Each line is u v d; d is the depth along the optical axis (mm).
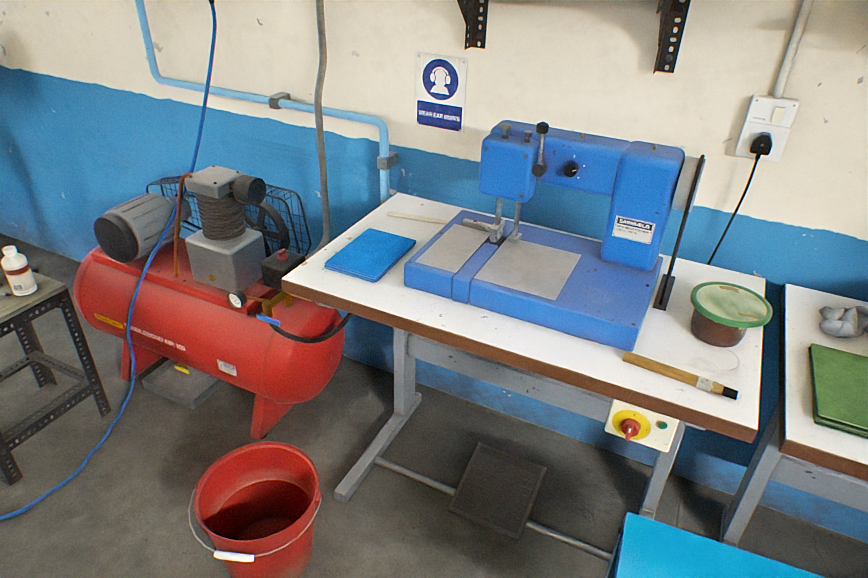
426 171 1787
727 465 1812
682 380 1112
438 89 1641
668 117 1419
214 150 2138
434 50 1596
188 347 1884
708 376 1132
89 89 2277
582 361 1159
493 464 1814
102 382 2205
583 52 1434
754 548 1706
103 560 1623
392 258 1438
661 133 1443
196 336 1855
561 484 1875
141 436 1993
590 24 1398
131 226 1856
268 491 1697
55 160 2593
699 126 1399
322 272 1405
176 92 2085
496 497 1744
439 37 1573
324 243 1894
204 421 2057
